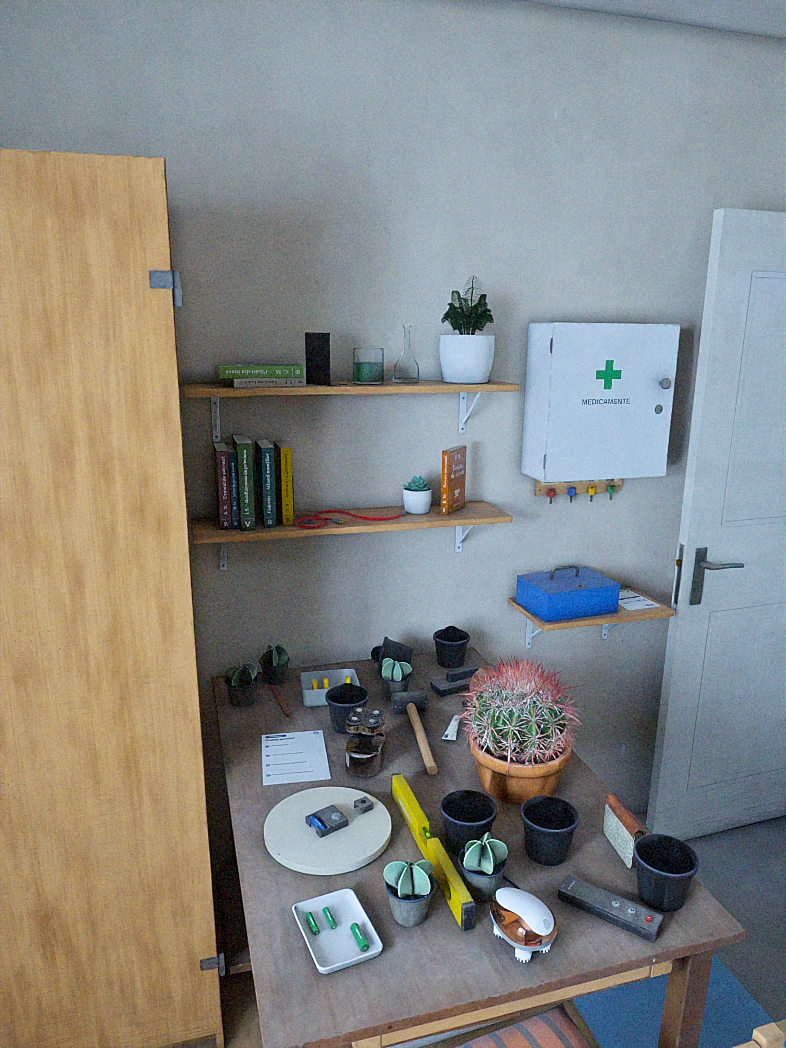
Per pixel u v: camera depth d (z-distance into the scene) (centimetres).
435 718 192.1
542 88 200.7
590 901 127.6
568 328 203.8
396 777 158.1
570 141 206.4
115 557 143.4
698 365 217.0
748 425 223.6
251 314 194.8
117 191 127.8
